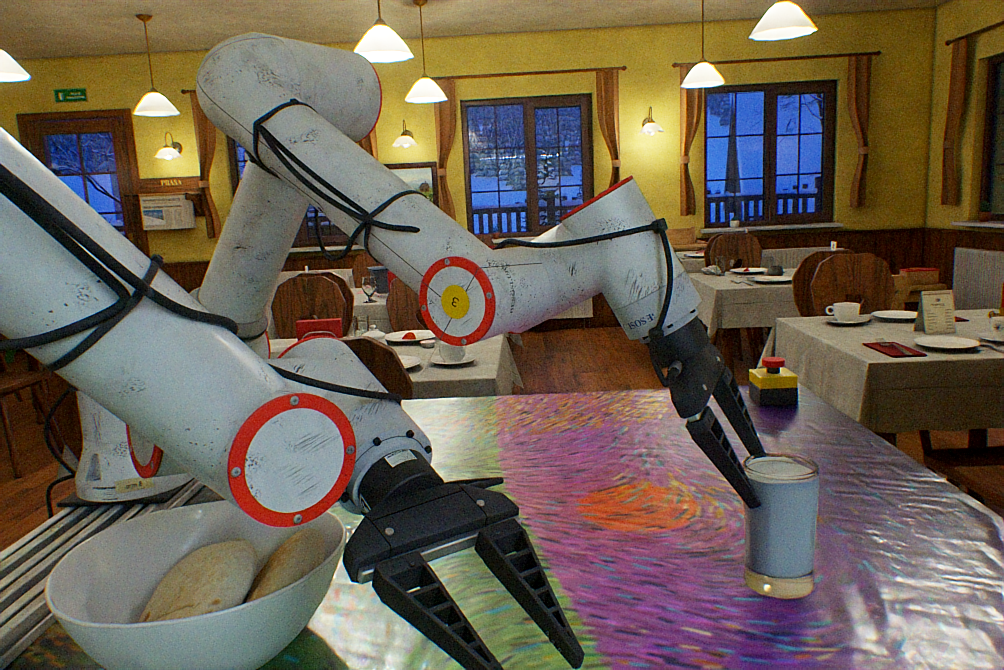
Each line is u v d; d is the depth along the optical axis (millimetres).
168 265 7369
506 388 2500
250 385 443
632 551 860
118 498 988
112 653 595
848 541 860
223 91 793
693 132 6930
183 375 414
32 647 729
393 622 739
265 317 1132
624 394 1529
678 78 6961
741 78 6946
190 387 417
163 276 421
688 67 6852
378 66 7020
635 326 728
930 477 1032
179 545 795
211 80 802
